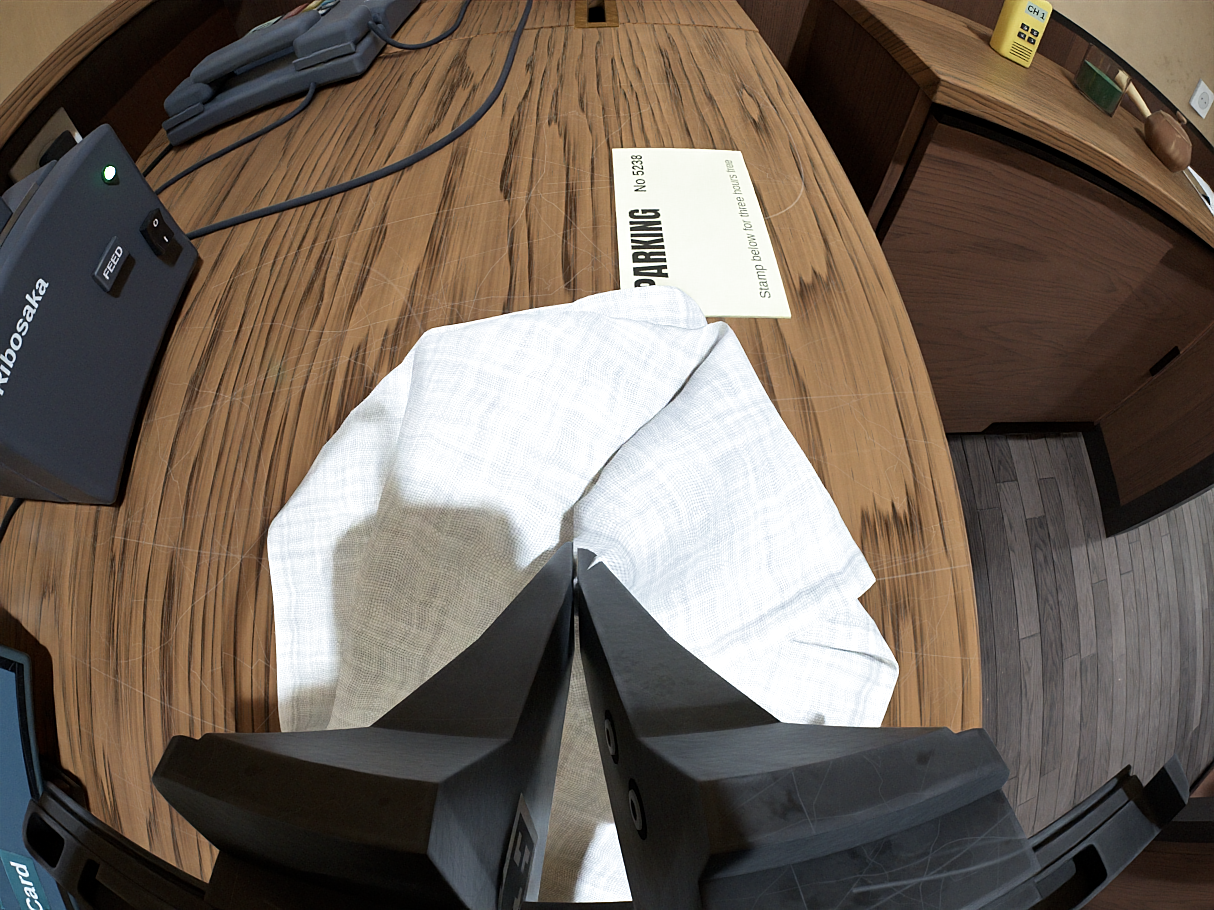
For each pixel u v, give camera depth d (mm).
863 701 126
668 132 222
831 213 200
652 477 115
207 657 135
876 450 157
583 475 131
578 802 118
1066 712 816
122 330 150
